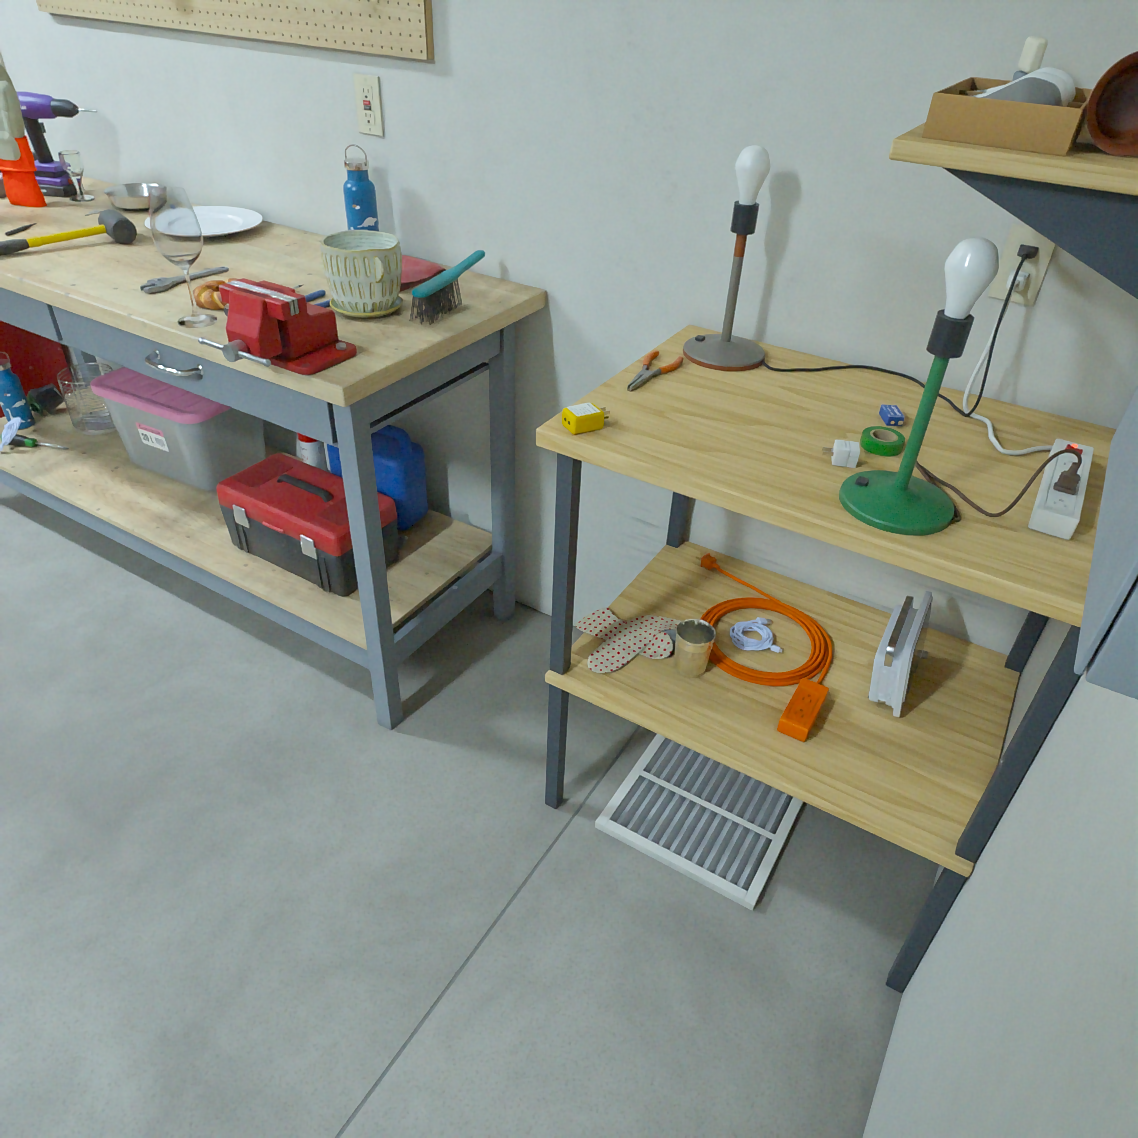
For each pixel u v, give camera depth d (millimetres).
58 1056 1360
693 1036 1430
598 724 1997
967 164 814
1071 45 1155
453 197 1800
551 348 1864
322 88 1835
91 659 2097
